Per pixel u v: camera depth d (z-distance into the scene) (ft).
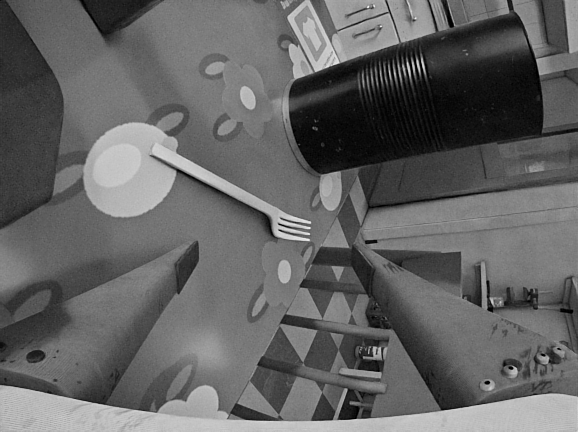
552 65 4.436
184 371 0.549
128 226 0.501
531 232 6.276
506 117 0.668
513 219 6.269
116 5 0.428
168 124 0.591
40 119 0.322
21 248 0.357
